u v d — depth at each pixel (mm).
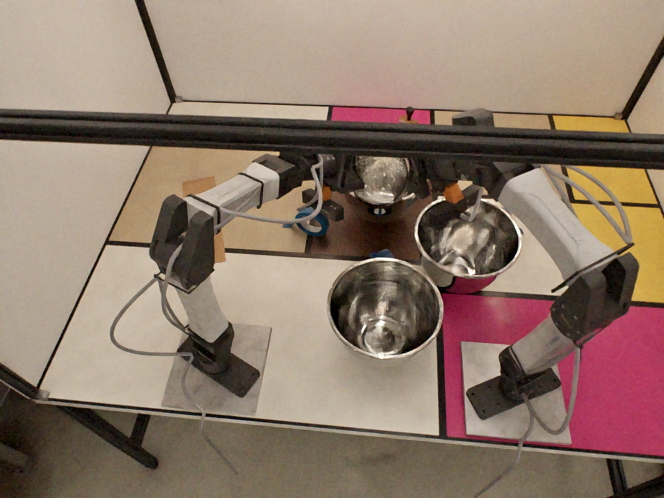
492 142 361
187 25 1467
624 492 1351
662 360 1073
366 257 1268
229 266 1266
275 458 1679
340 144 383
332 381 1071
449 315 1158
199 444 1716
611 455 962
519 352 896
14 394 1849
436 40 1424
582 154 366
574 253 670
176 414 1043
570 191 1381
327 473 1645
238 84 1621
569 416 745
